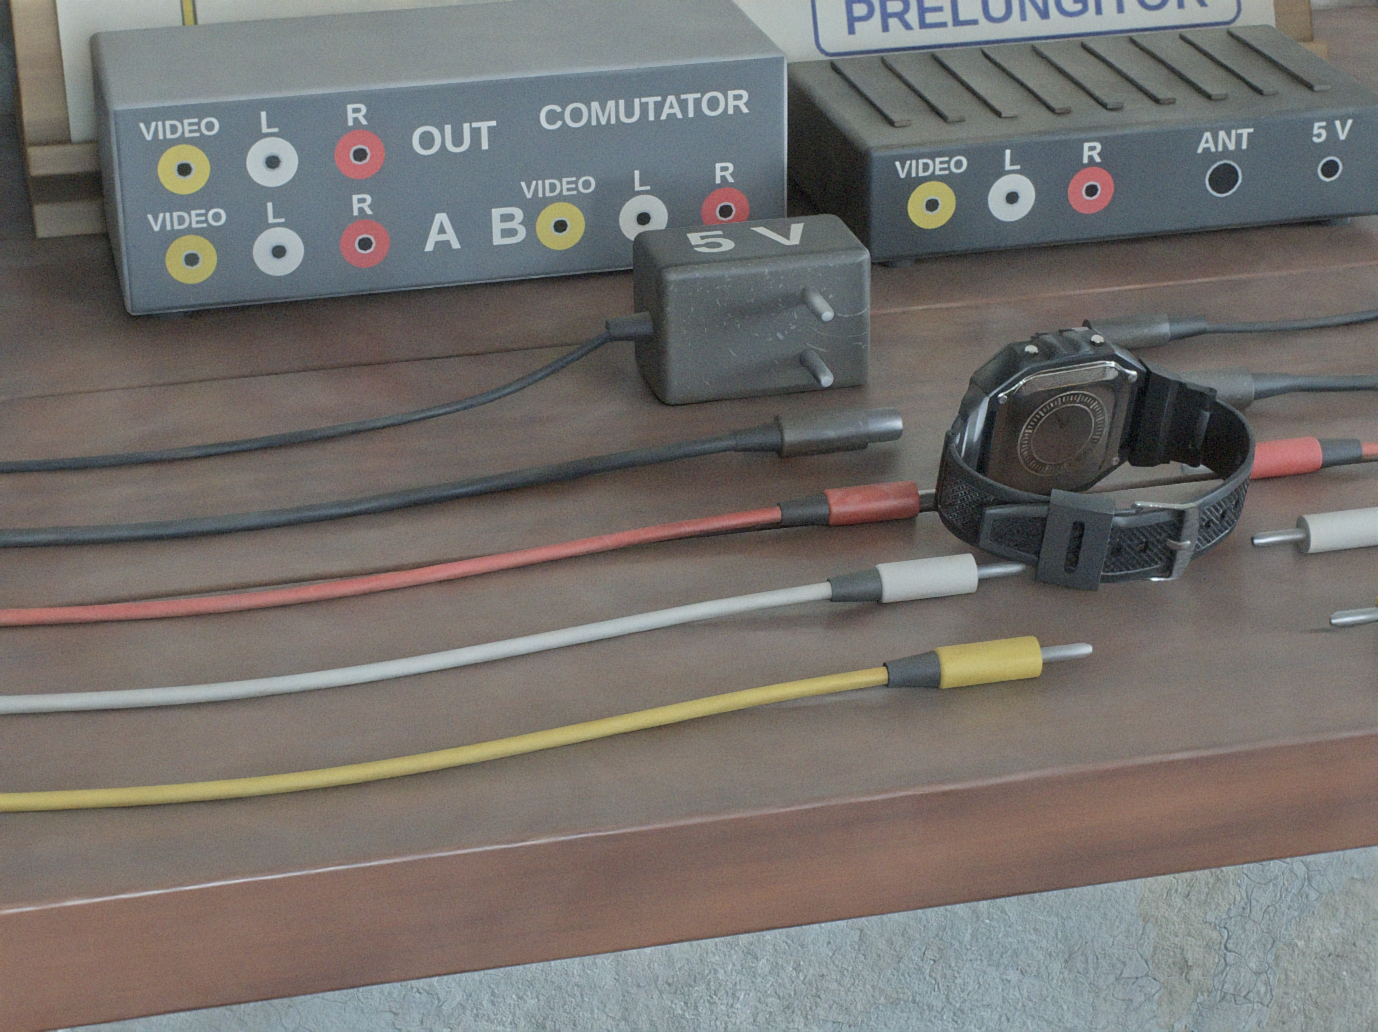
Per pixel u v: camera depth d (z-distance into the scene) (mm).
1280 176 1009
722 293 882
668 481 847
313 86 942
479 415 891
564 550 800
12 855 671
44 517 830
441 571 790
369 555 806
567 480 848
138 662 753
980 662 731
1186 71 1036
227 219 948
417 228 963
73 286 992
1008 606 774
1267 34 1082
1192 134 996
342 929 673
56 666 751
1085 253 1007
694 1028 1419
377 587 784
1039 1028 1464
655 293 882
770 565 798
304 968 674
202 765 706
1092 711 724
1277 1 1127
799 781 696
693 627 766
